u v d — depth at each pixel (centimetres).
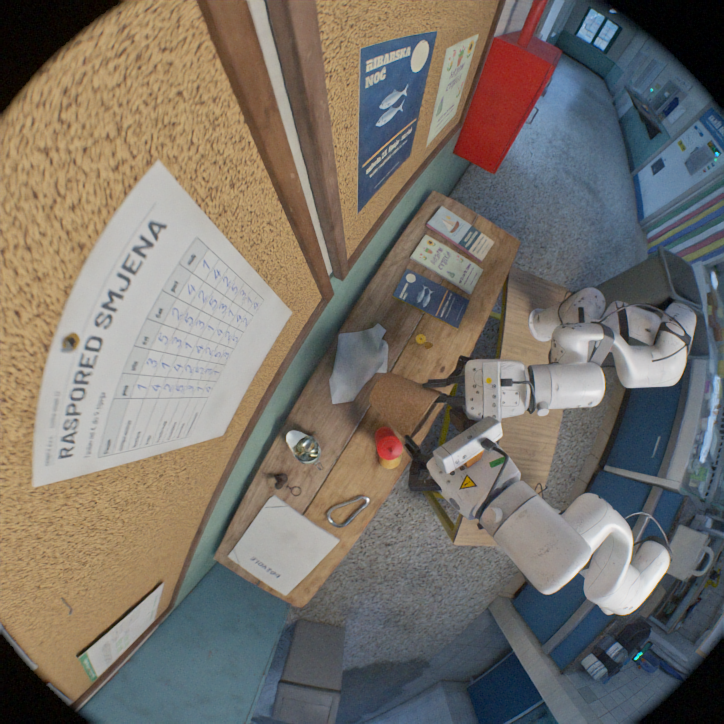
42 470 7.8
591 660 43.6
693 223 79.3
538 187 158.5
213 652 46.5
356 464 72.8
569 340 38.0
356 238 46.6
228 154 12.5
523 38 21.0
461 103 43.4
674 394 91.7
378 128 25.5
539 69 27.7
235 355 28.8
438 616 137.1
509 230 155.0
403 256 76.7
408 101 25.4
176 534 35.9
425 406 42.5
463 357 43.4
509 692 82.8
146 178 8.2
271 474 72.5
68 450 10.1
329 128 17.6
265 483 72.3
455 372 43.7
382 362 73.2
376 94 19.3
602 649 48.1
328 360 74.6
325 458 72.9
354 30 9.3
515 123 51.6
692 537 40.4
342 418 73.6
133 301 12.2
